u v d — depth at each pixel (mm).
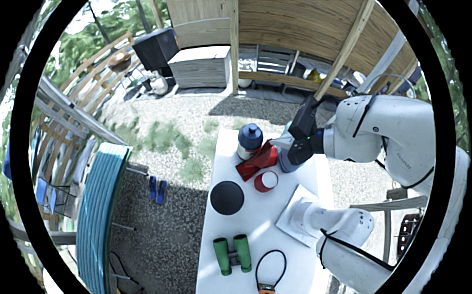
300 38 887
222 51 1444
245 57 2482
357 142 120
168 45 1407
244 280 279
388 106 63
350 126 119
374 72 206
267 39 994
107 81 2933
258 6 682
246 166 472
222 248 307
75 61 6436
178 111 1664
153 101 1851
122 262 680
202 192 1134
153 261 762
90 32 12042
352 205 895
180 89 1933
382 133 75
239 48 2835
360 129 105
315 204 324
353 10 366
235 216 401
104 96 2047
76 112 646
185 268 763
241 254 298
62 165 1025
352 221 142
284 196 426
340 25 581
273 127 1469
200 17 2140
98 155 846
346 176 1102
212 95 1787
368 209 663
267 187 343
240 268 305
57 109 1589
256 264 310
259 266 305
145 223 954
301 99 1720
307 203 353
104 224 543
